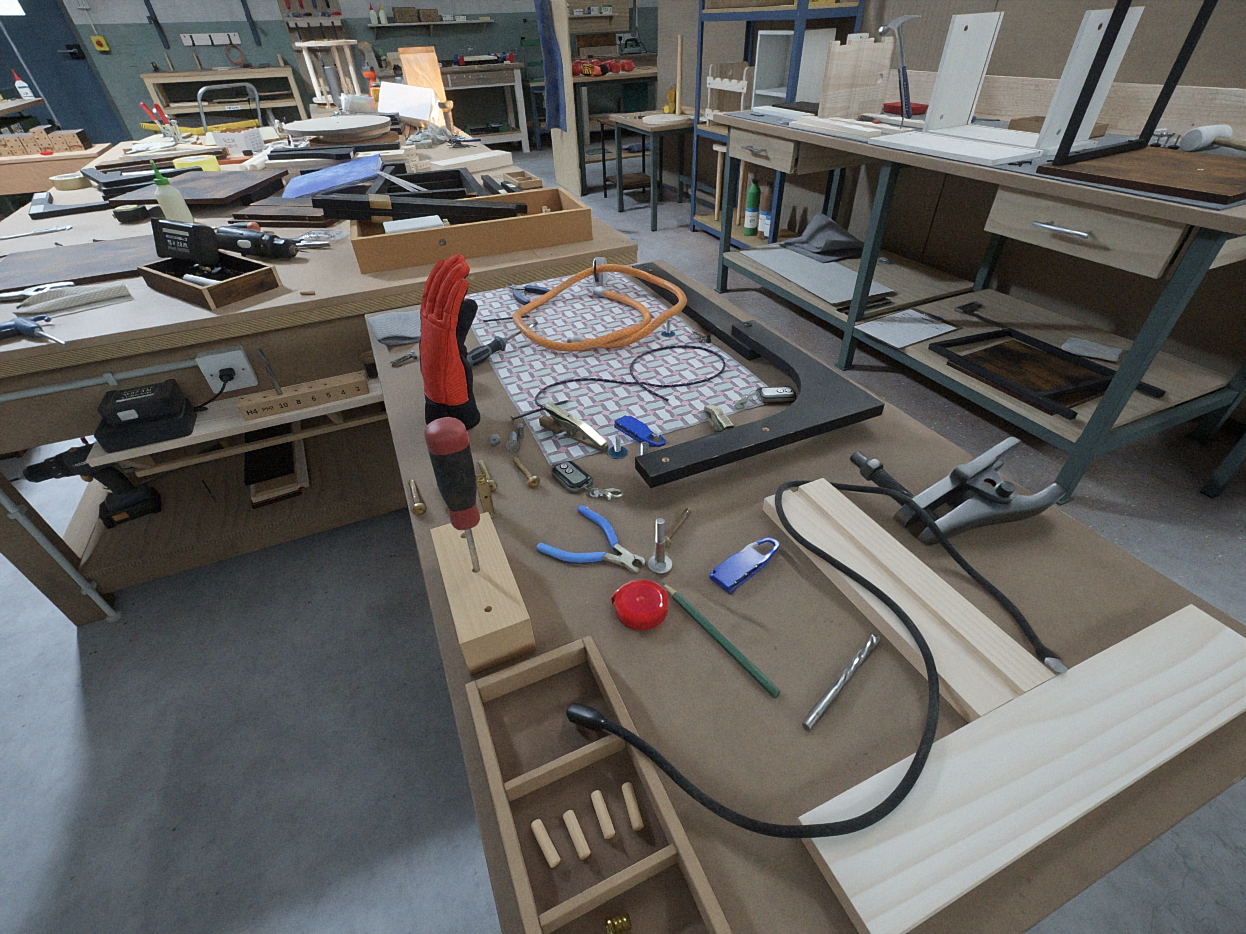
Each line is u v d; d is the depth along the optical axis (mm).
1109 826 396
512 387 890
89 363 1165
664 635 526
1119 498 1695
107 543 1476
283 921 966
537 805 412
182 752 1196
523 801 414
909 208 2732
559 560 603
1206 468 1787
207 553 1507
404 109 2931
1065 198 1414
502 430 799
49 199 1937
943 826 382
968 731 431
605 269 1158
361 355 1325
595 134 7139
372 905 977
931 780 404
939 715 459
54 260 1413
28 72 4210
